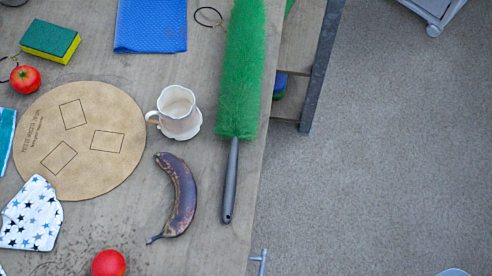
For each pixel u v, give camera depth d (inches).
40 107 42.17
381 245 71.91
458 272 61.92
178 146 41.09
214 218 38.82
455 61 83.68
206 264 37.49
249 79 40.99
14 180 39.88
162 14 45.77
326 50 58.39
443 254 71.49
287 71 63.64
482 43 85.07
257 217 73.34
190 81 43.40
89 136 41.20
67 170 40.06
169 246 37.98
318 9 67.18
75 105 42.27
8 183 39.78
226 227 38.56
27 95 42.77
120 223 38.62
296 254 71.34
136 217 38.81
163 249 37.89
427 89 81.62
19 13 45.97
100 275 35.35
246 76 40.73
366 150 77.48
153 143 41.17
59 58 43.08
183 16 45.75
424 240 72.23
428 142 78.06
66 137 41.15
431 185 75.40
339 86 81.72
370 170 76.24
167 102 40.41
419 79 82.32
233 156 39.40
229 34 42.40
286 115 75.25
